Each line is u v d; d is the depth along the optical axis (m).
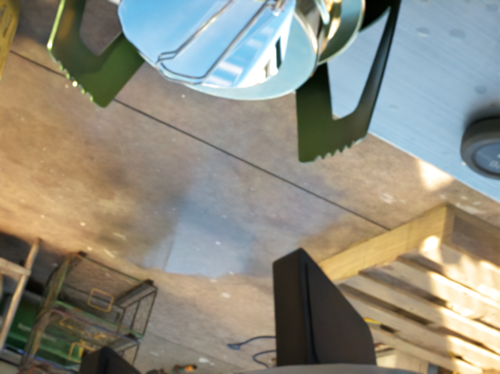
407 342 3.059
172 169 2.491
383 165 2.114
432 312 2.655
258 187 2.444
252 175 2.380
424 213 2.285
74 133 2.443
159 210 2.836
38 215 3.260
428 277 2.379
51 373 3.283
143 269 3.537
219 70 0.211
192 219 2.829
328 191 2.342
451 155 0.325
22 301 4.271
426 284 2.435
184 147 2.331
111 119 2.291
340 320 0.095
